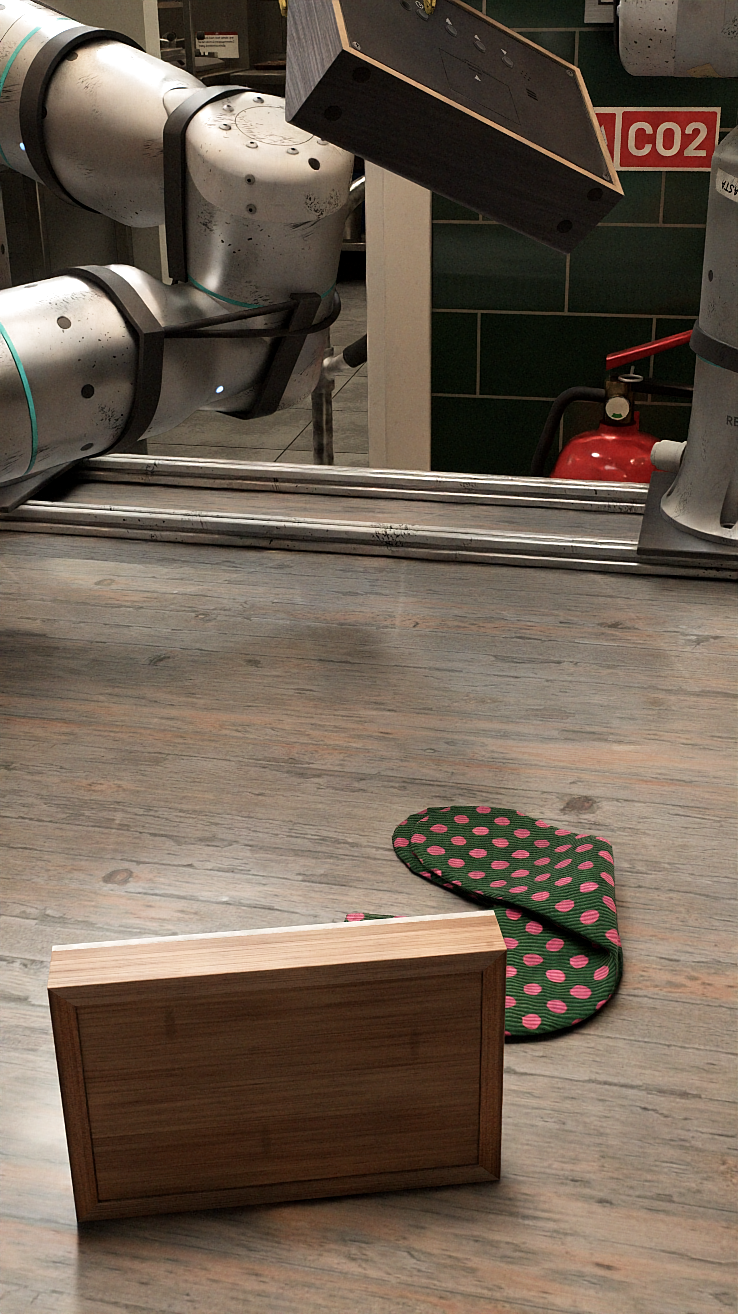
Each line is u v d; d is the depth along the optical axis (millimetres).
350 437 4466
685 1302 481
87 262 4555
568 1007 609
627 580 1059
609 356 1603
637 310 1675
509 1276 492
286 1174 519
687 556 1040
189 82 924
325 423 2225
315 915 684
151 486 1273
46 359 815
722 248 1003
